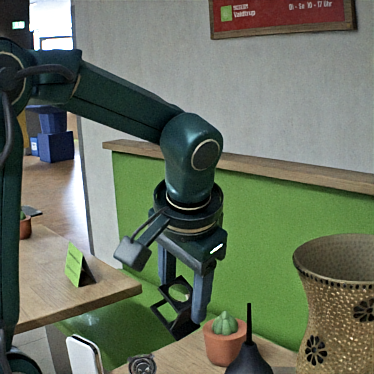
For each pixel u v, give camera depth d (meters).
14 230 0.314
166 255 0.549
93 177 2.028
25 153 7.709
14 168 0.309
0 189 0.302
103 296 0.986
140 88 0.436
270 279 1.261
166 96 1.548
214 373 0.701
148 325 1.406
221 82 1.348
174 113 0.438
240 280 1.353
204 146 0.417
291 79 1.161
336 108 1.078
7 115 0.294
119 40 1.694
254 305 1.327
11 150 0.294
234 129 1.346
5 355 0.302
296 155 1.197
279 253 1.220
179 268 1.568
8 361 0.318
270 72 1.207
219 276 1.420
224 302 1.426
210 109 1.404
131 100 0.399
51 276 1.091
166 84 1.537
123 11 1.643
